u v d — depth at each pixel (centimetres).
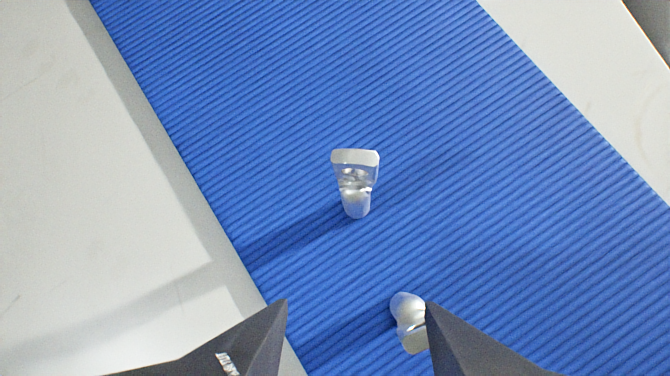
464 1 24.0
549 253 20.2
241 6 25.3
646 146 21.4
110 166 23.8
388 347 19.7
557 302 19.6
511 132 21.8
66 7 26.9
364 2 24.6
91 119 24.7
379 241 21.0
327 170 22.2
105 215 23.1
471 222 20.8
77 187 23.7
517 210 20.8
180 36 25.2
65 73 25.7
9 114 25.3
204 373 8.1
